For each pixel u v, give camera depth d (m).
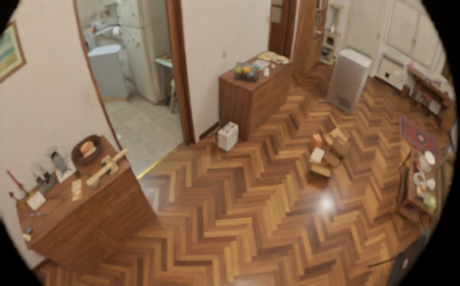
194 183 2.162
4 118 0.753
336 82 2.904
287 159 2.369
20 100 0.830
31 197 0.980
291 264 1.498
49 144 1.122
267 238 1.708
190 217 1.880
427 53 2.546
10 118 0.796
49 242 0.877
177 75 1.917
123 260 1.503
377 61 3.696
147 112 3.018
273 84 2.410
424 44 2.516
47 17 0.764
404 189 1.738
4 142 0.788
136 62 2.815
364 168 2.197
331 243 1.591
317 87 3.500
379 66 3.611
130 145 2.545
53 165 1.196
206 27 1.842
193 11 1.631
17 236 0.947
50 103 1.034
